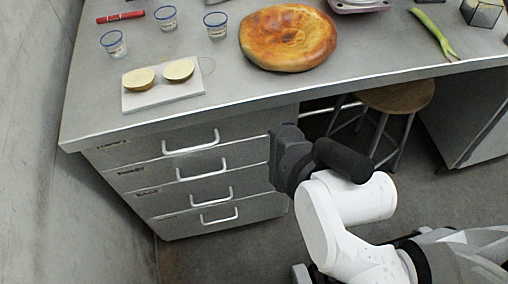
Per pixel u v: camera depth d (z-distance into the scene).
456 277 0.559
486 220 1.349
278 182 0.513
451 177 1.481
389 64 0.668
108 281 0.829
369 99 0.978
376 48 0.696
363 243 0.339
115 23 0.813
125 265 0.985
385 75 0.657
